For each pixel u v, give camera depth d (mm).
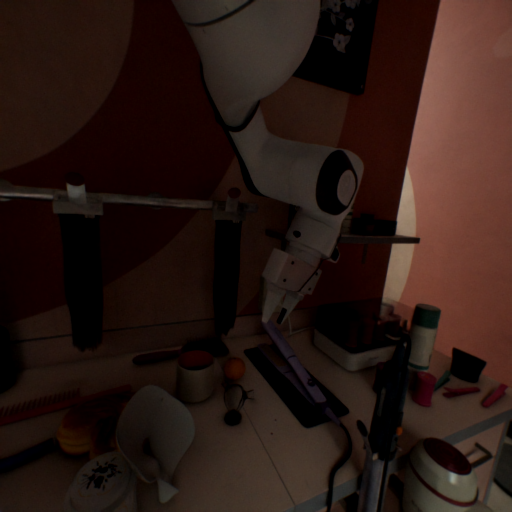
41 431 481
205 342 783
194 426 509
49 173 585
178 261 740
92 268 524
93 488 323
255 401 585
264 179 432
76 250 509
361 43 792
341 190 397
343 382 670
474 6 1805
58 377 617
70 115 578
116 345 709
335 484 423
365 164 928
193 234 740
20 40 527
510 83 1642
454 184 1907
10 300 607
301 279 503
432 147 2037
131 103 616
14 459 416
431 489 410
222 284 641
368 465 409
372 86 869
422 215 2114
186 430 477
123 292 700
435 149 2018
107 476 336
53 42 545
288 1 191
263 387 631
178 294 761
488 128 1733
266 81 235
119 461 356
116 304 699
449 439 541
